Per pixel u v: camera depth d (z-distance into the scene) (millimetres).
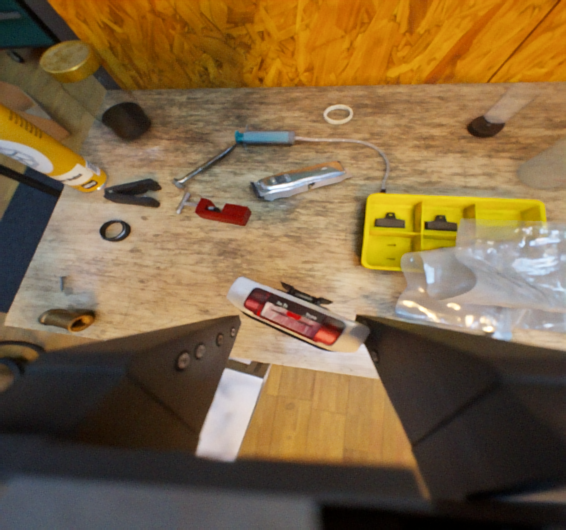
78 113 1660
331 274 275
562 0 232
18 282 1349
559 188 271
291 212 301
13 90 1586
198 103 367
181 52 322
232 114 354
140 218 324
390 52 295
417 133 310
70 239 328
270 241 294
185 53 323
